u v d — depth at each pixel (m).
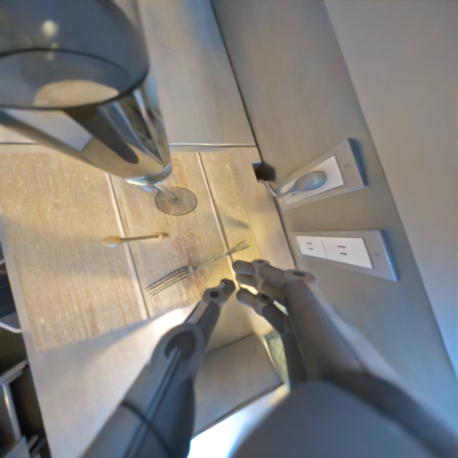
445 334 0.083
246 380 0.146
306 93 0.138
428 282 0.083
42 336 0.147
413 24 0.064
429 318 0.099
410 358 0.117
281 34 0.146
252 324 0.211
